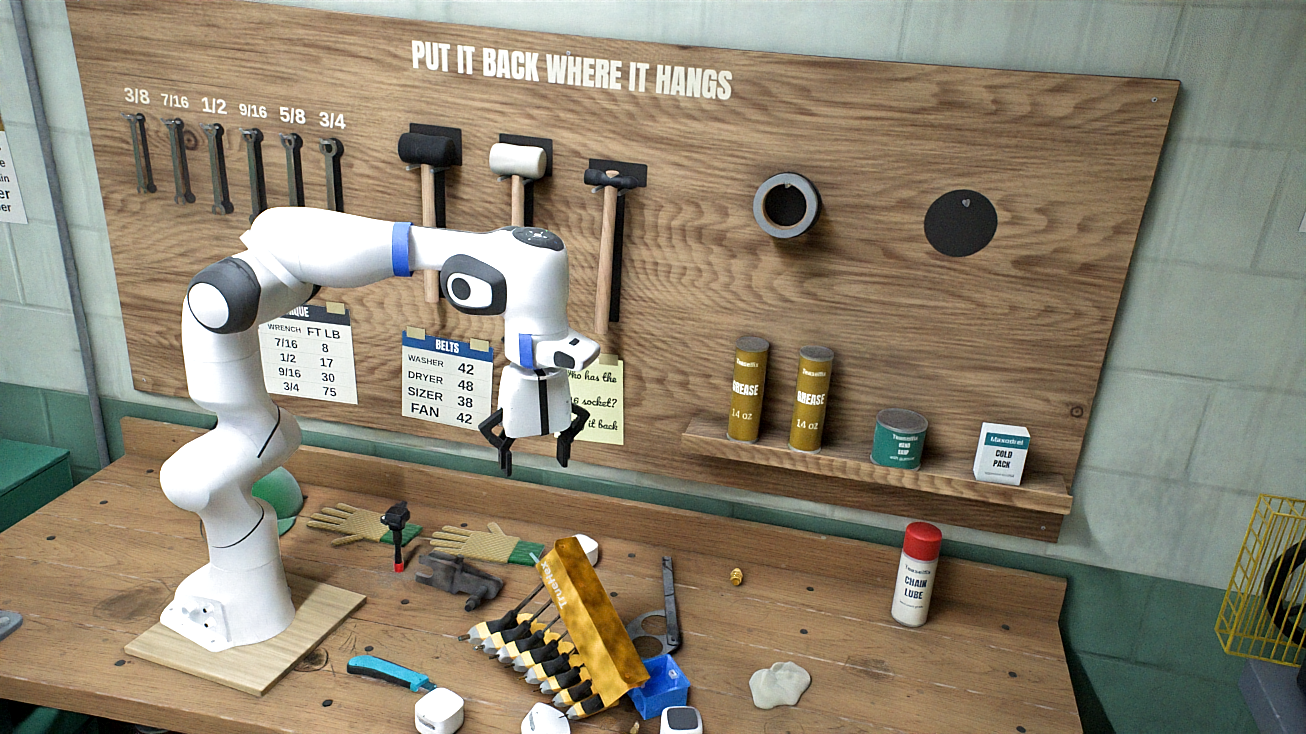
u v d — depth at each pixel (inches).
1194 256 69.12
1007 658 75.37
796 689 69.80
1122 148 66.86
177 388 91.66
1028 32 66.25
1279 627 69.14
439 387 85.40
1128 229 68.61
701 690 70.01
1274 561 68.26
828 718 68.39
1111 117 66.32
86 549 81.22
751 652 73.94
